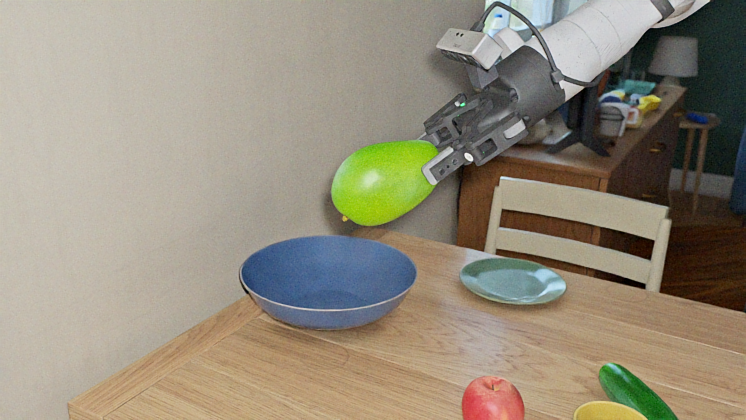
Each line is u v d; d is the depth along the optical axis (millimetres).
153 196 1062
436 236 2097
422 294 1284
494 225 1649
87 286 986
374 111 1614
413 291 1295
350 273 1293
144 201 1048
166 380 1008
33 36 845
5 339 891
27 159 868
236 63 1168
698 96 4198
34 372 938
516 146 2127
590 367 1068
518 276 1349
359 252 1307
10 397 914
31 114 862
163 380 1007
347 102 1502
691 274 2243
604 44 708
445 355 1089
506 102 703
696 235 2567
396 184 684
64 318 963
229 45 1145
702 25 4083
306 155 1403
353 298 1239
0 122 829
